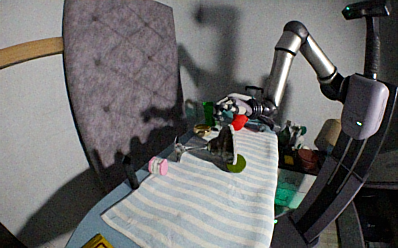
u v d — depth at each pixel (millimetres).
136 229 232
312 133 1141
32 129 340
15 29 157
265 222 250
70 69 380
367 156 345
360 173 371
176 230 244
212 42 1295
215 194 337
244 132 652
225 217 276
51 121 421
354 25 579
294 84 1091
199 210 293
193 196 330
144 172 396
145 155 748
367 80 256
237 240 223
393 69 454
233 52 1245
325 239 713
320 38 820
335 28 704
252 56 1181
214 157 479
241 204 307
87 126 462
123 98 598
